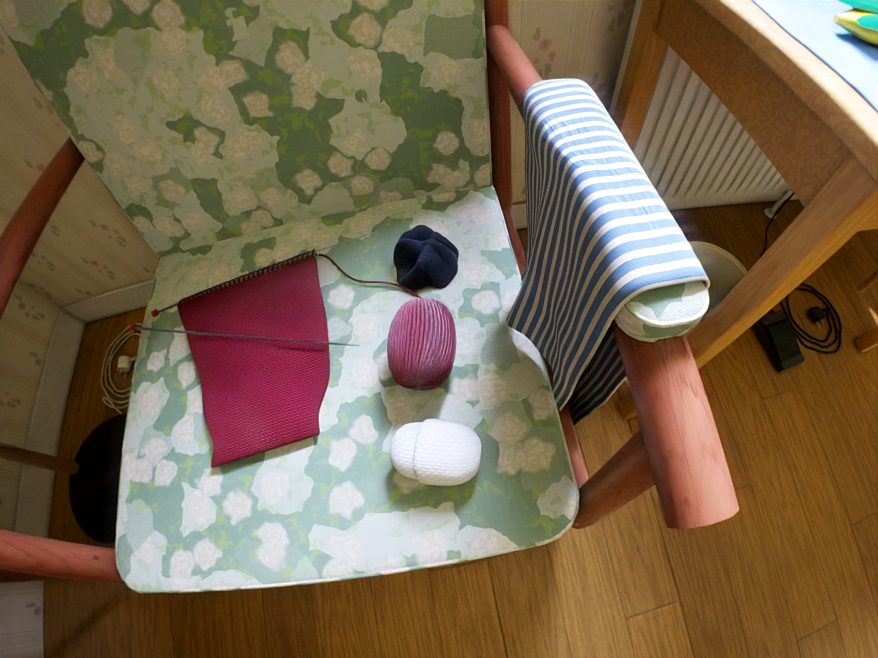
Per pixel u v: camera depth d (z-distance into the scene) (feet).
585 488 1.260
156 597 2.226
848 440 2.717
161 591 1.123
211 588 1.144
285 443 1.315
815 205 0.955
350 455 1.345
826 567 2.311
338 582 2.359
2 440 2.138
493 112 1.758
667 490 0.660
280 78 1.286
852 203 0.834
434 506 1.276
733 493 0.634
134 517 1.219
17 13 0.767
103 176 1.348
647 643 2.184
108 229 2.428
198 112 1.289
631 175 0.762
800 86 0.804
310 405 1.376
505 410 1.419
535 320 1.375
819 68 0.773
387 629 2.240
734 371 2.997
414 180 1.786
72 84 1.028
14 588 1.892
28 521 2.178
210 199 1.590
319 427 1.349
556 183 0.877
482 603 2.321
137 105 1.180
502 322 1.576
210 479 1.290
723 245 3.558
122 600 2.188
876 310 3.261
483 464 1.336
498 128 1.823
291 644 2.167
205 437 1.358
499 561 2.437
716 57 1.201
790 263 1.101
